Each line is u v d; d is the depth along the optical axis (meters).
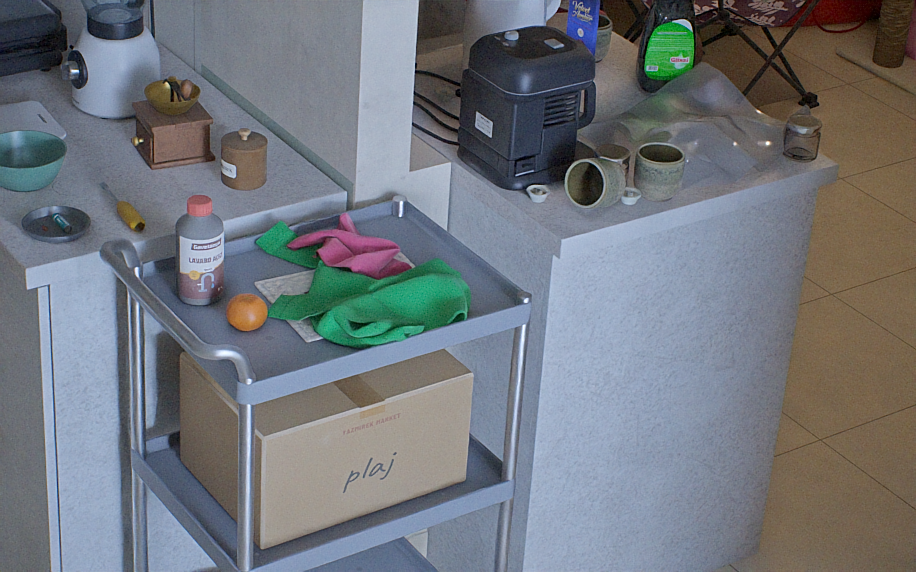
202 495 3.400
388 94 3.498
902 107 6.194
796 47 6.554
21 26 3.833
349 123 3.515
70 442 3.470
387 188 3.592
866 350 4.925
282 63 3.672
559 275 3.484
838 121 6.075
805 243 3.825
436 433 3.385
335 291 3.285
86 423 3.471
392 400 3.294
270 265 3.384
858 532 4.274
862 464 4.497
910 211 5.588
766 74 6.348
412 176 3.613
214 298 3.258
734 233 3.696
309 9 3.540
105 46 3.698
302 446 3.224
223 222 3.445
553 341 3.550
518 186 3.549
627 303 3.615
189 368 3.350
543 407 3.612
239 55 3.809
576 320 3.560
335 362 3.103
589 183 3.551
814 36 6.645
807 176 3.709
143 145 3.626
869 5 6.718
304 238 3.418
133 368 3.383
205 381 3.309
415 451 3.375
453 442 3.418
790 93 6.233
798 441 4.560
